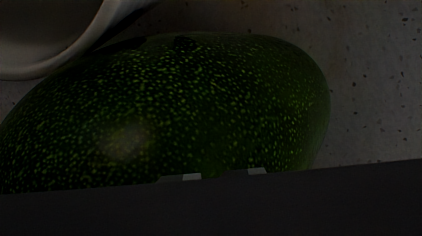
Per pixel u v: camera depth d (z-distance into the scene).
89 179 0.136
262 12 0.220
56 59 0.171
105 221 0.054
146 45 0.163
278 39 0.199
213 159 0.145
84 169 0.136
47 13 0.213
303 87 0.184
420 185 0.056
